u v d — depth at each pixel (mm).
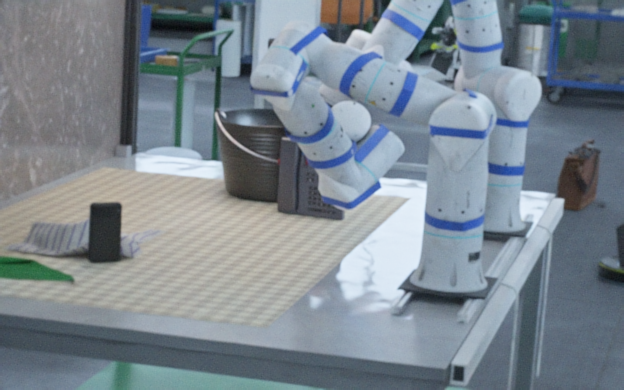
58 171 4342
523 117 3817
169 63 7802
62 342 2996
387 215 4094
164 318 3030
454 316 3155
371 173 3570
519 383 4589
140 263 3447
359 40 3888
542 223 4115
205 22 18030
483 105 3247
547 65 13918
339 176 3518
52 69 4224
